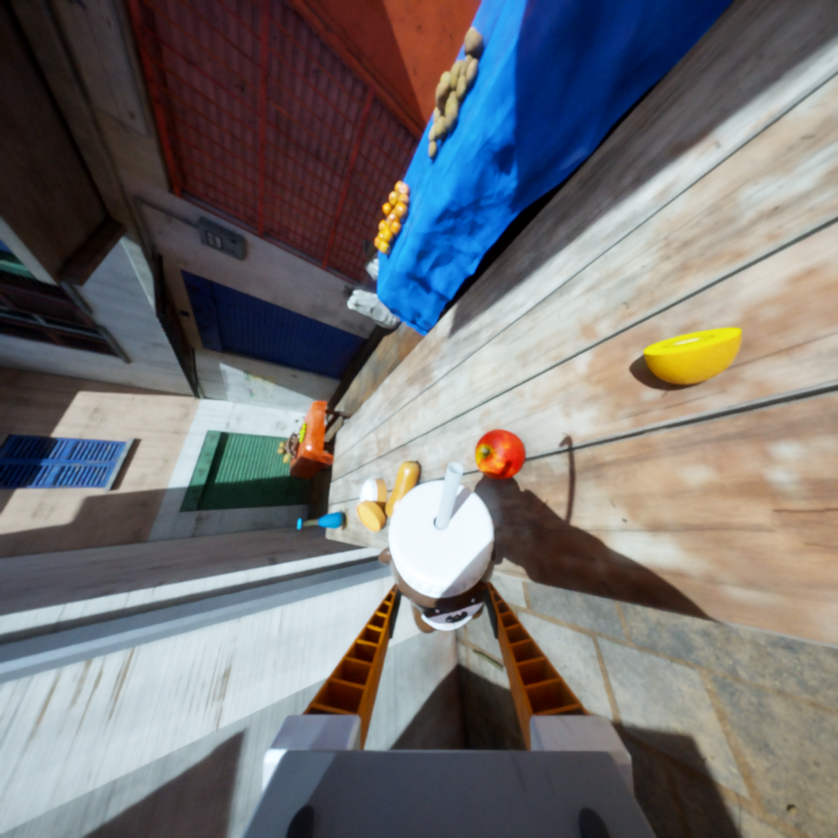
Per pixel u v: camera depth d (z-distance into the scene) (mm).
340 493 981
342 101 1752
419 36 1487
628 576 203
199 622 732
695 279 202
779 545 148
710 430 180
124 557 1814
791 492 148
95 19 1320
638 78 769
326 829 53
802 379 151
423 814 55
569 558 242
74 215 1831
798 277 160
